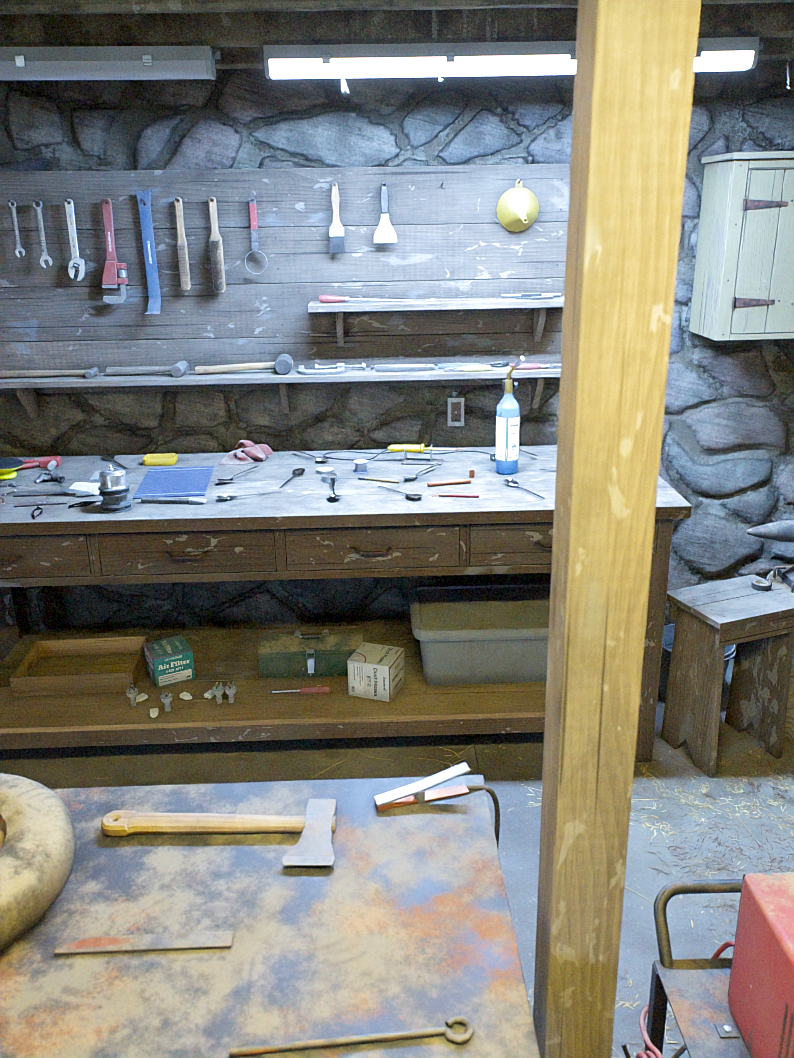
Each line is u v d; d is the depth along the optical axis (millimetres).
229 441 3318
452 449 3091
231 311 3114
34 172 2951
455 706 2948
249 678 3147
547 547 2674
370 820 1383
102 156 2977
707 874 2481
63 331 3121
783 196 2811
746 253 2865
